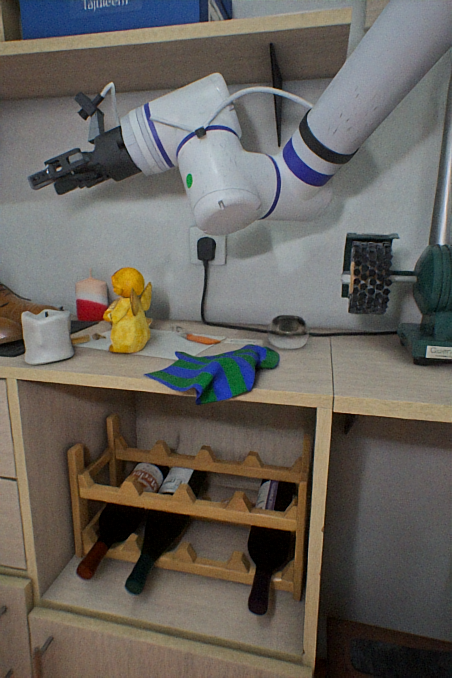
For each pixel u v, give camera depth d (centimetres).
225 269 91.6
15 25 74.0
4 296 84.8
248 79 80.1
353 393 51.9
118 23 66.7
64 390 73.1
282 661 60.8
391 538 96.3
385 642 77.0
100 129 65.8
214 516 70.4
